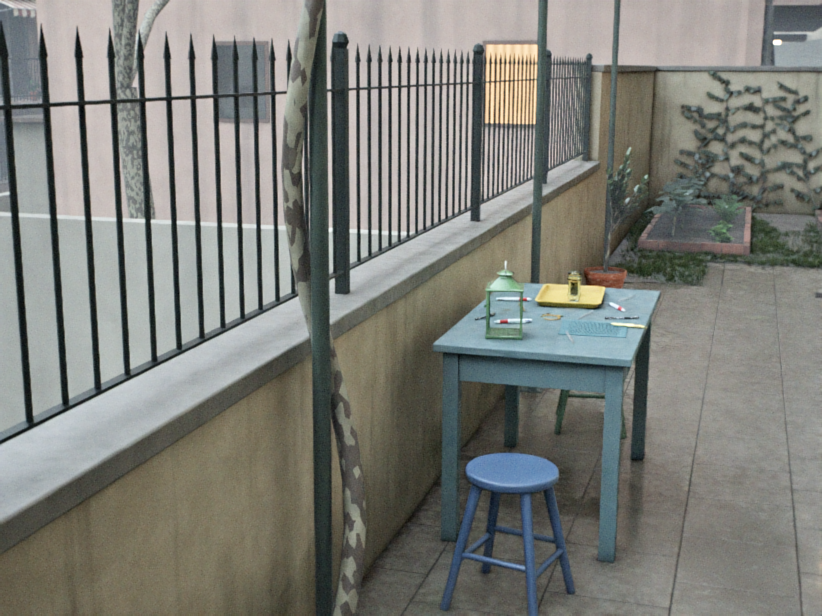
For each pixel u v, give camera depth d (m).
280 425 2.971
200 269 2.677
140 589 2.311
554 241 7.067
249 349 2.925
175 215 2.540
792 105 12.801
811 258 10.049
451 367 3.891
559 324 4.157
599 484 4.592
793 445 5.076
